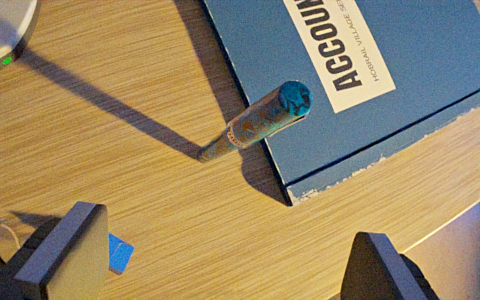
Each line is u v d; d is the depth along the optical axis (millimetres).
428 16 350
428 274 1228
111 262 234
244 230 276
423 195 327
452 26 360
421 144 334
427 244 1242
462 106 344
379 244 90
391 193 317
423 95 331
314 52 302
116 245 243
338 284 291
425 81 334
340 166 293
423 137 322
